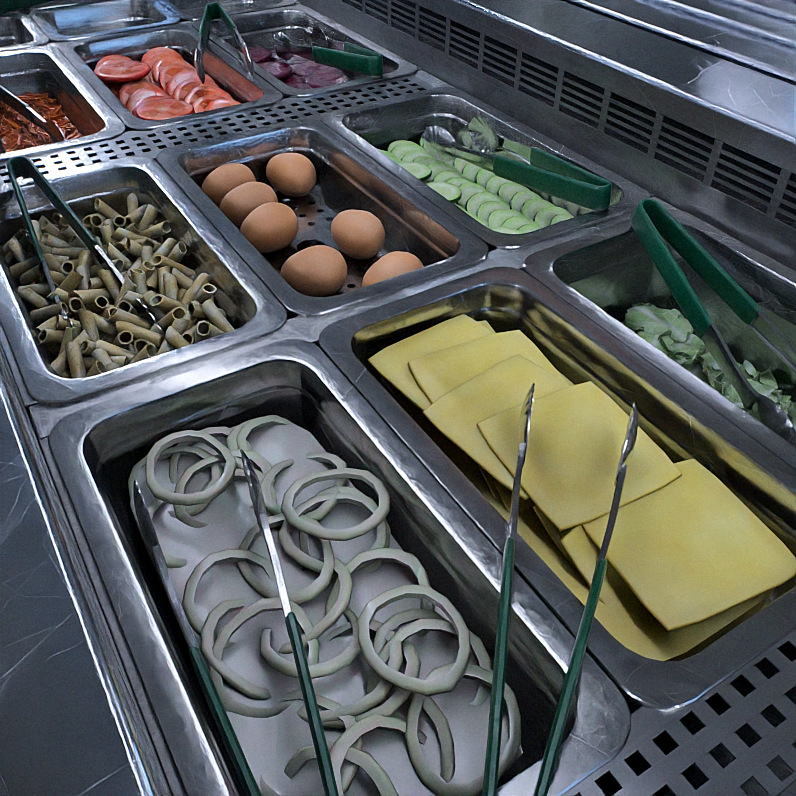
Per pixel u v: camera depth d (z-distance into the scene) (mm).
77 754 224
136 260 654
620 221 651
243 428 489
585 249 615
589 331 529
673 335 643
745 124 587
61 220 681
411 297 559
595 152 732
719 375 620
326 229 731
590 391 497
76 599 264
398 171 713
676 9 800
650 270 670
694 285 652
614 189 699
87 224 702
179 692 332
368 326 535
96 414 464
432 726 356
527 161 764
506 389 500
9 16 1069
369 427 457
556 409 484
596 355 524
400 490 434
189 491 464
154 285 631
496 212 733
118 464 480
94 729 230
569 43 716
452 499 415
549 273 584
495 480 466
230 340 519
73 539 378
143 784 219
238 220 710
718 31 745
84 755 224
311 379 502
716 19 765
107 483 469
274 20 1099
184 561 425
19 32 1077
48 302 619
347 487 450
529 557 387
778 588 440
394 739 353
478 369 515
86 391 479
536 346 574
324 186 796
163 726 321
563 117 753
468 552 389
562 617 361
